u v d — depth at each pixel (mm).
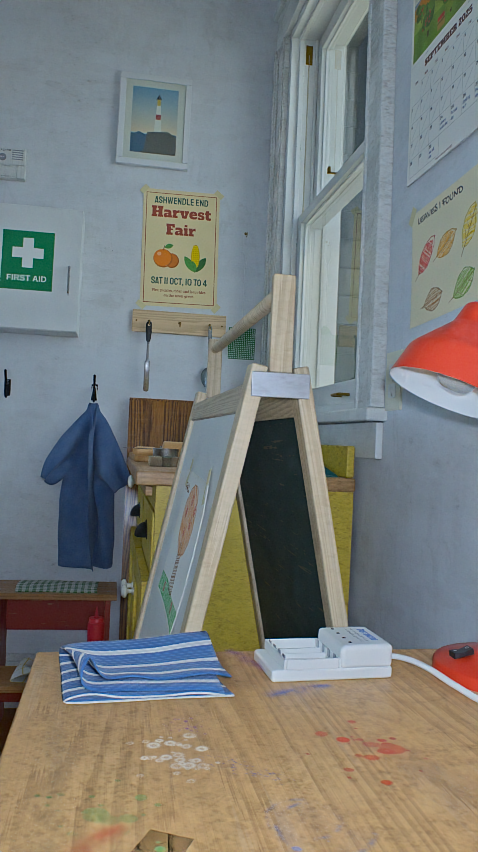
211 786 446
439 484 1132
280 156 2357
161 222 2485
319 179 2307
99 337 2443
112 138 2459
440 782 463
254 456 1184
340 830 399
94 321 2441
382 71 1393
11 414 2387
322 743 519
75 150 2435
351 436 1520
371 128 1477
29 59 2409
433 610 1129
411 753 507
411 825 407
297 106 2337
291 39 2354
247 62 2551
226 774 463
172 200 2493
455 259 1111
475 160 1060
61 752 483
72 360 2426
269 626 1298
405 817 416
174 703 586
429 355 650
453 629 1060
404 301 1309
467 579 1027
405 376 739
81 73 2441
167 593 1074
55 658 688
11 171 2364
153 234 2480
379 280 1384
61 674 634
